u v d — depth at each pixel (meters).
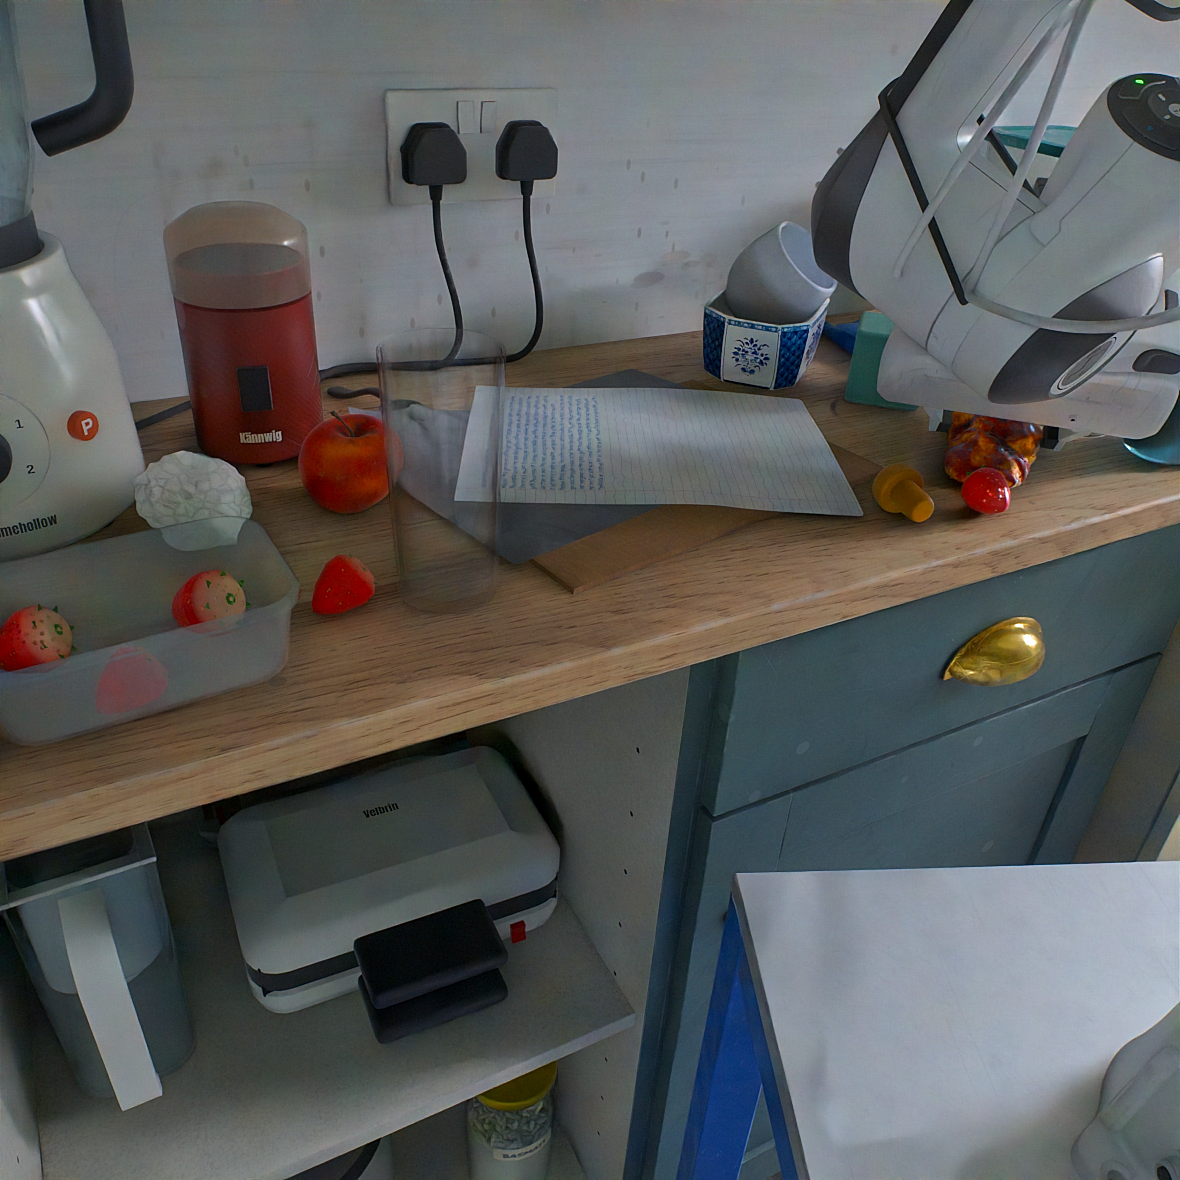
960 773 0.840
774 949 0.592
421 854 0.842
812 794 0.748
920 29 0.968
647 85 0.869
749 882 0.634
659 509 0.681
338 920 0.791
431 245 0.852
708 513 0.678
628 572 0.619
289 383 0.687
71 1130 0.737
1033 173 1.132
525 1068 0.812
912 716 0.759
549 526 0.655
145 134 0.712
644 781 0.737
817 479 0.734
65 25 0.659
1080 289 0.501
